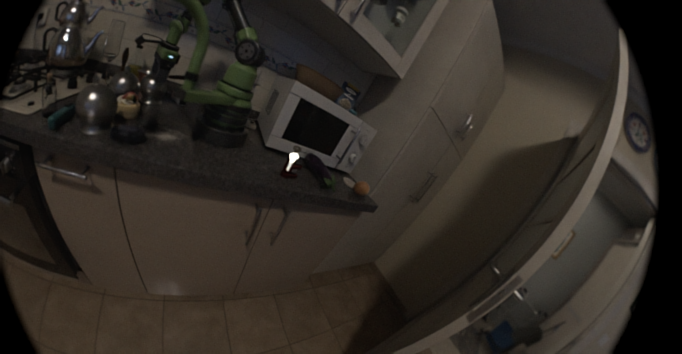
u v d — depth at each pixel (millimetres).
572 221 199
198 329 591
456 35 591
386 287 1527
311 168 642
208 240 491
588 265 724
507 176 927
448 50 629
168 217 381
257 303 892
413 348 447
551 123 662
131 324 398
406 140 775
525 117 829
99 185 237
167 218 381
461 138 939
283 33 672
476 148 1147
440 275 1179
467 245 1077
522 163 843
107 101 190
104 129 212
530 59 740
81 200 217
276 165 550
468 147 1137
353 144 773
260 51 393
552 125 656
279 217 568
